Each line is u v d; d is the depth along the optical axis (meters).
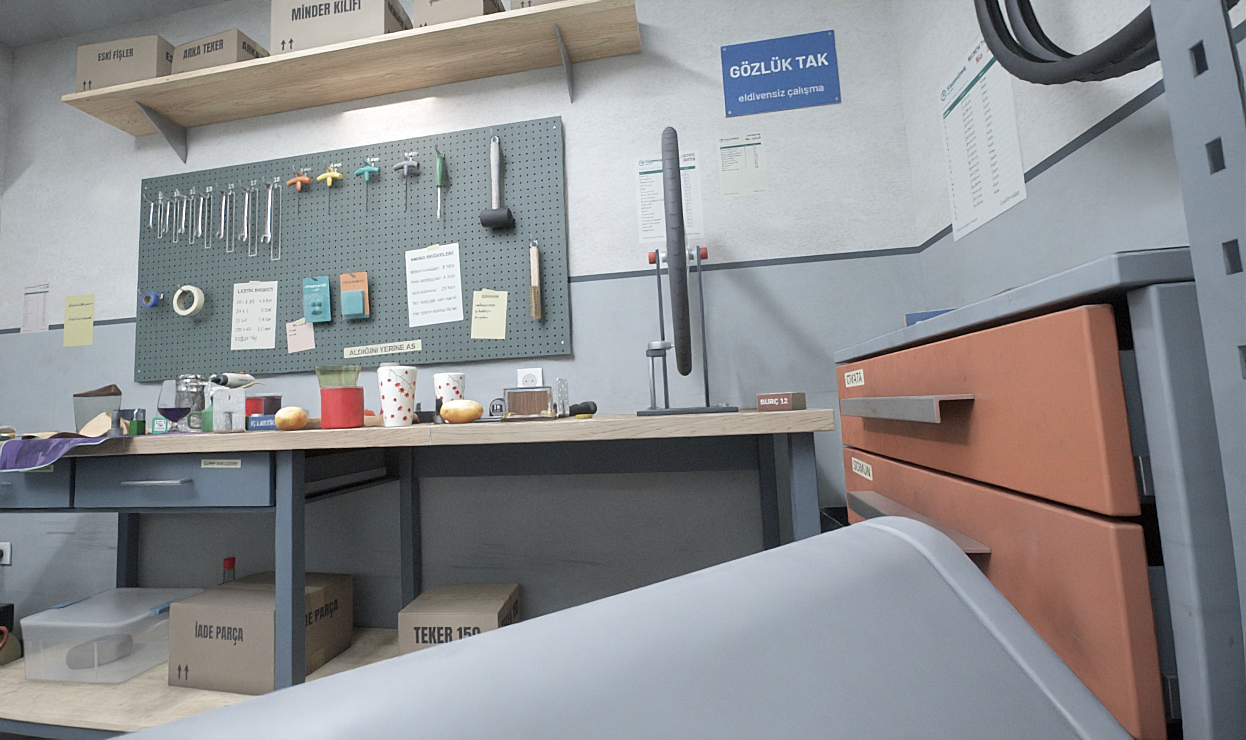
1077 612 0.344
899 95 1.610
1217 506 0.285
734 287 1.651
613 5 1.551
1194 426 0.290
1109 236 0.861
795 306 1.613
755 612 0.151
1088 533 0.330
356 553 1.802
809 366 1.591
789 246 1.631
